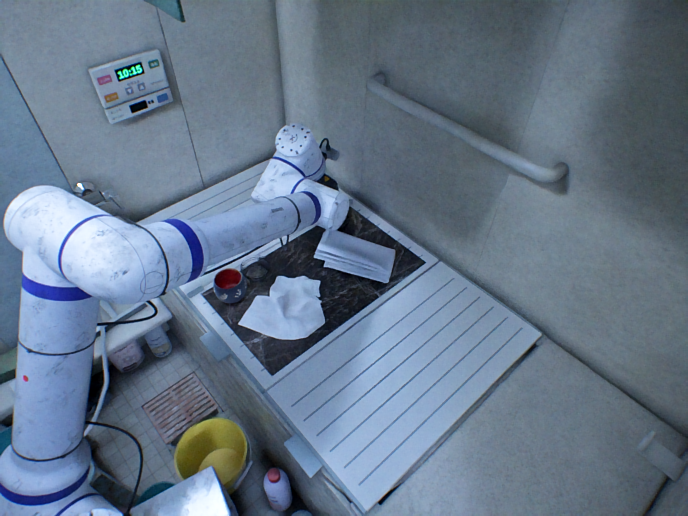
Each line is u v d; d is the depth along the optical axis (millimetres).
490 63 1012
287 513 1482
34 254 707
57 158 1301
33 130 1220
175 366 1835
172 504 1144
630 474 1039
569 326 1212
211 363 1523
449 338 1262
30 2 1065
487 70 1026
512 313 1319
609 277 1050
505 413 1134
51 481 860
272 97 1683
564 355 1243
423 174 1349
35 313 739
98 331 1576
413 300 1349
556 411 1138
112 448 1619
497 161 1127
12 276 1408
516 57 961
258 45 1524
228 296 1285
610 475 1037
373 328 1284
